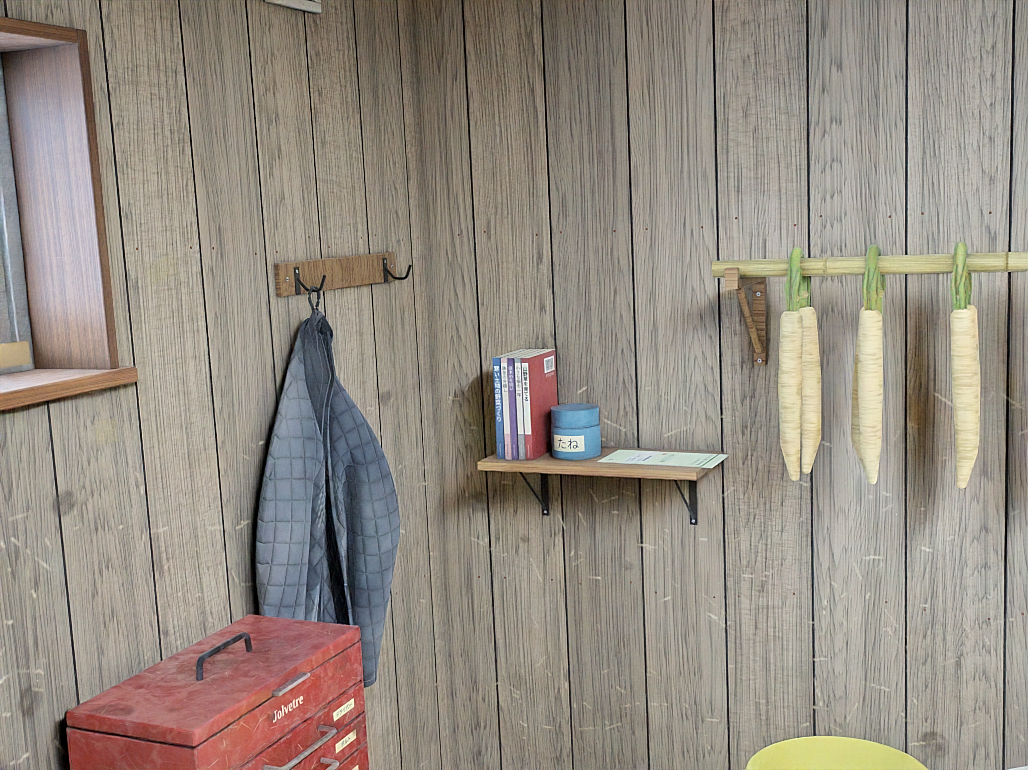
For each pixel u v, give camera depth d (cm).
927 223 236.9
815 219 245.3
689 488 264.5
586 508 275.5
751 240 251.1
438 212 279.1
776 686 263.8
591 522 275.5
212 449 211.5
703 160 252.6
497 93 268.8
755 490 258.9
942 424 241.5
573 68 260.9
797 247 225.1
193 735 166.2
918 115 234.5
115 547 190.1
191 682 183.8
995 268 211.1
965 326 210.0
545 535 280.7
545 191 267.8
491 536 286.5
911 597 249.2
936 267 214.7
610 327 266.5
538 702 288.3
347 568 252.8
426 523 284.5
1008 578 241.0
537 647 286.1
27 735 174.5
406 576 276.1
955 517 243.2
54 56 181.6
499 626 289.4
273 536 217.0
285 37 229.4
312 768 192.6
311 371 230.8
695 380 260.6
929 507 245.0
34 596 175.2
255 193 221.6
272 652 194.9
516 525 283.4
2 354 187.0
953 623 246.6
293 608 221.8
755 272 227.7
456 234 278.1
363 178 255.9
